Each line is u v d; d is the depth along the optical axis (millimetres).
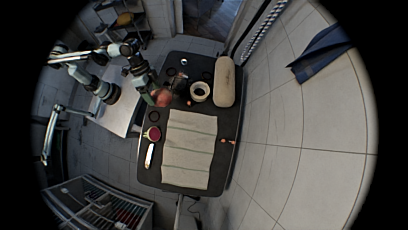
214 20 1291
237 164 693
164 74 559
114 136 1045
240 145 716
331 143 141
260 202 358
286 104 338
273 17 74
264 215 301
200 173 572
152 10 633
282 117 358
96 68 972
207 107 591
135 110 559
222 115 602
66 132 850
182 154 562
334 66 112
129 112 535
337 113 127
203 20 1259
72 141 883
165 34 1091
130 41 157
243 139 690
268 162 397
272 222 246
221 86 481
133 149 1084
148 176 533
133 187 1062
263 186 380
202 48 1236
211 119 587
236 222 460
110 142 1032
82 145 931
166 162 545
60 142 686
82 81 232
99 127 1003
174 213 1126
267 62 476
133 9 547
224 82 477
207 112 590
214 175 587
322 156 162
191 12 864
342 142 109
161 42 1150
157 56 1142
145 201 975
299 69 241
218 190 589
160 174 544
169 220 1110
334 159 124
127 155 1069
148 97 311
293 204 204
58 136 665
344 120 107
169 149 551
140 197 1069
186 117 569
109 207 770
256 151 510
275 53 392
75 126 904
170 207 1123
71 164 855
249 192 464
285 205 232
